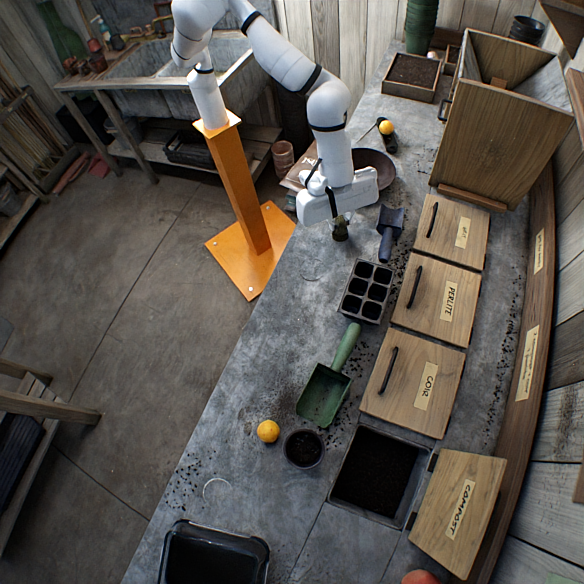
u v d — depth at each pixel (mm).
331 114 534
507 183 715
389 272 714
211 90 944
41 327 1875
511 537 417
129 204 2207
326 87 525
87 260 2046
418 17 993
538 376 514
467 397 613
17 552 1271
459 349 658
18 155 2284
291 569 521
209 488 610
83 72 1539
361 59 1429
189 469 631
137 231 2079
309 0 1244
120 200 2243
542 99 596
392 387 636
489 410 593
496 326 664
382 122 909
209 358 1634
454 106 616
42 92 2243
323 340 714
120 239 2074
